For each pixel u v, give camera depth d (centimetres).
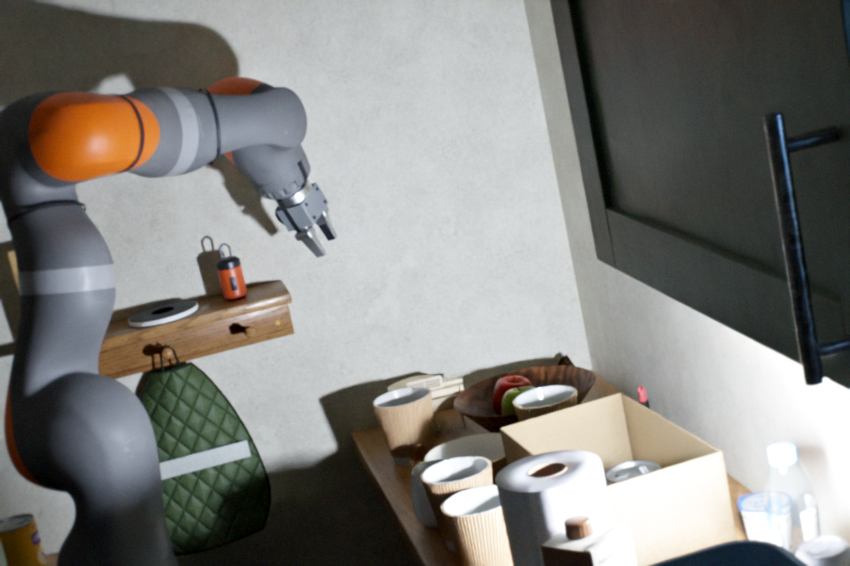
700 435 236.3
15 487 273.8
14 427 217.3
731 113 109.1
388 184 277.4
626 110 132.2
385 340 282.5
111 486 212.5
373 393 283.8
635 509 197.3
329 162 274.5
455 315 284.3
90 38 262.6
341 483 285.7
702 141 116.1
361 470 286.0
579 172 267.3
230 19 266.6
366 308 280.7
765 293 108.9
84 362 222.4
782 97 99.9
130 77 265.0
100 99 213.5
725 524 201.1
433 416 272.0
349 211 276.8
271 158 245.8
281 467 282.9
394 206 278.3
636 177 134.0
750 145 107.1
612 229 142.2
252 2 266.9
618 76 132.1
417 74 274.8
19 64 261.0
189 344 273.8
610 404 231.1
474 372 287.0
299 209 252.3
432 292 282.6
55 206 216.8
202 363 276.5
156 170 228.0
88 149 210.3
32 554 260.5
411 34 273.3
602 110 139.0
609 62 133.6
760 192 107.3
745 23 102.8
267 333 276.2
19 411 216.8
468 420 276.3
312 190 254.7
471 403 267.8
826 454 189.1
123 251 270.1
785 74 98.6
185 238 271.9
